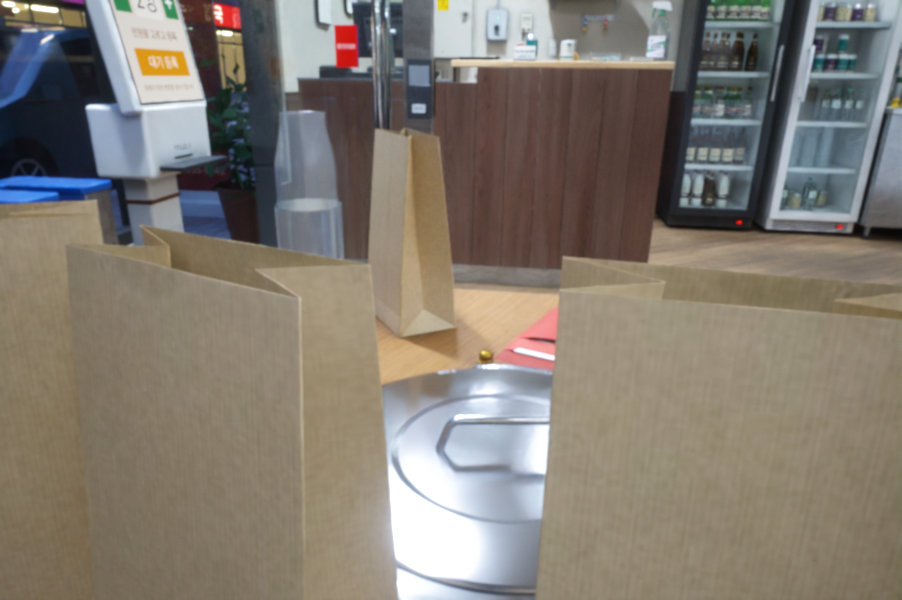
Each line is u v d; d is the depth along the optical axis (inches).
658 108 113.68
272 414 8.37
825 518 8.07
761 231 178.27
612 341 8.11
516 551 16.29
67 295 12.13
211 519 9.51
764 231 178.32
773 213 173.02
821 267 144.74
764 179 179.27
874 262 149.33
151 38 61.93
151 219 66.80
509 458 20.28
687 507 8.45
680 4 178.44
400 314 30.28
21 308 11.85
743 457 8.09
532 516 17.64
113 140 60.94
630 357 8.11
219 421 8.94
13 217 11.98
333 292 9.19
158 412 9.59
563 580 9.17
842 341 7.48
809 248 160.96
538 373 26.48
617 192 119.87
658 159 116.71
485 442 21.15
